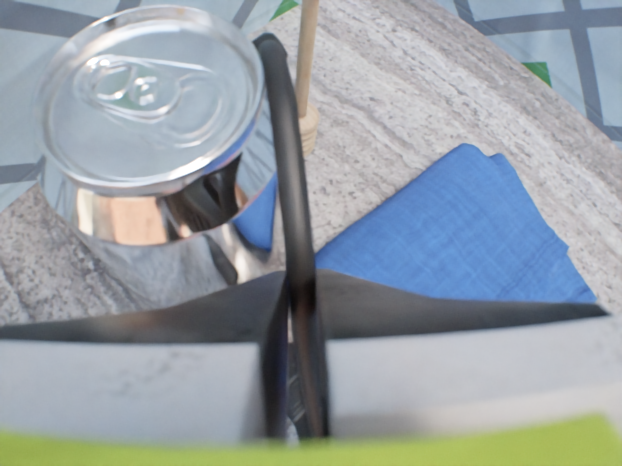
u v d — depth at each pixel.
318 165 0.236
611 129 0.261
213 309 0.063
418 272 0.195
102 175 0.087
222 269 0.123
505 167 0.234
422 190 0.213
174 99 0.095
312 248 0.093
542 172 0.249
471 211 0.209
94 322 0.056
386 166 0.239
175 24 0.107
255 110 0.092
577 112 0.273
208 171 0.090
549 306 0.053
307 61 0.179
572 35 0.241
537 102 0.272
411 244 0.198
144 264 0.105
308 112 0.217
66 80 0.096
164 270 0.110
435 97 0.263
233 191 0.096
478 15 0.284
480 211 0.211
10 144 0.186
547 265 0.211
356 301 0.065
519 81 0.278
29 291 0.195
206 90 0.098
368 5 0.292
